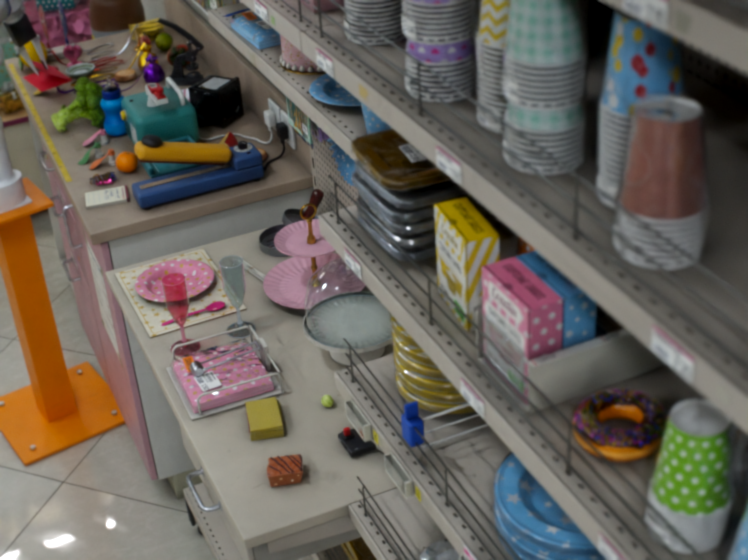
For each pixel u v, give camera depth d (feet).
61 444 11.941
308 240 8.557
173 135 10.604
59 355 12.001
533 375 4.353
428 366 5.826
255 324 8.461
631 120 3.617
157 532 10.840
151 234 9.829
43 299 11.636
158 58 12.817
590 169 4.046
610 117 3.661
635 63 3.535
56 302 14.333
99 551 10.658
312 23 5.439
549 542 4.802
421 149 4.444
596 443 4.147
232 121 11.199
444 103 4.299
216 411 7.611
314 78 7.329
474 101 4.071
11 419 12.335
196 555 10.562
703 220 3.442
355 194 8.823
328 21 5.448
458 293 4.920
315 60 5.268
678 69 3.571
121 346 10.246
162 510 11.093
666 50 3.515
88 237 10.378
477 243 4.714
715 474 3.638
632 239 3.491
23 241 11.255
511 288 4.365
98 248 9.900
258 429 7.326
